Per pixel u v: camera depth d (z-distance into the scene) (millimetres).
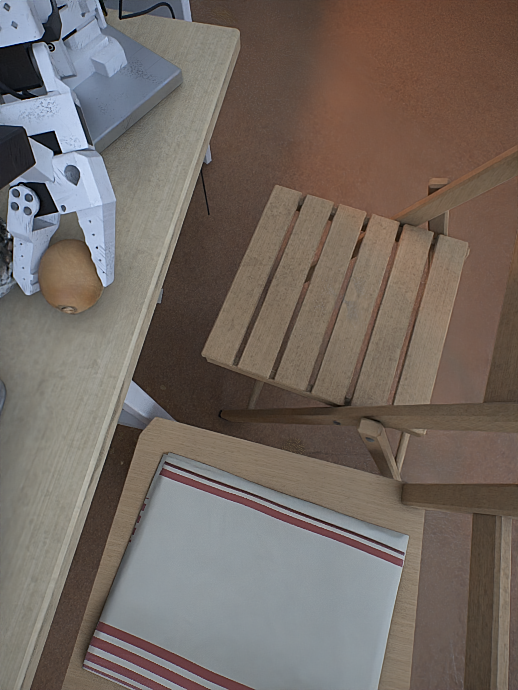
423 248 735
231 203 1307
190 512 588
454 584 964
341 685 520
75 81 443
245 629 544
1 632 301
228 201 1309
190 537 578
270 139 1389
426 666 913
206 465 615
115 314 381
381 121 1412
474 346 1152
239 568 567
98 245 337
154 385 1119
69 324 378
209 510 589
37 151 288
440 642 928
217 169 1349
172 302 1197
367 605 549
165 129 451
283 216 757
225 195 1316
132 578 561
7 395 357
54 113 302
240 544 576
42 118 301
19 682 293
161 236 408
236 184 1330
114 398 358
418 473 1044
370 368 664
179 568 566
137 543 575
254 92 1456
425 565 977
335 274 719
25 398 356
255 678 515
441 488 506
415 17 1576
